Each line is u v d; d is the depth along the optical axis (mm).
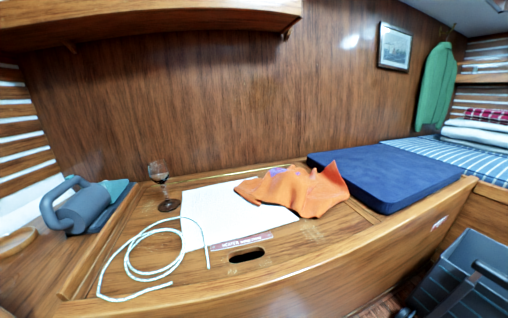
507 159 568
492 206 441
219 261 317
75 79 470
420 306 461
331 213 436
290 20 502
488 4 563
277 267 276
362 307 543
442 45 810
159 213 470
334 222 401
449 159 626
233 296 238
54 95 462
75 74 464
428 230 456
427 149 766
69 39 393
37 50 394
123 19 372
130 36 480
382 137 1011
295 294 306
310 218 427
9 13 244
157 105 601
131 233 385
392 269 474
